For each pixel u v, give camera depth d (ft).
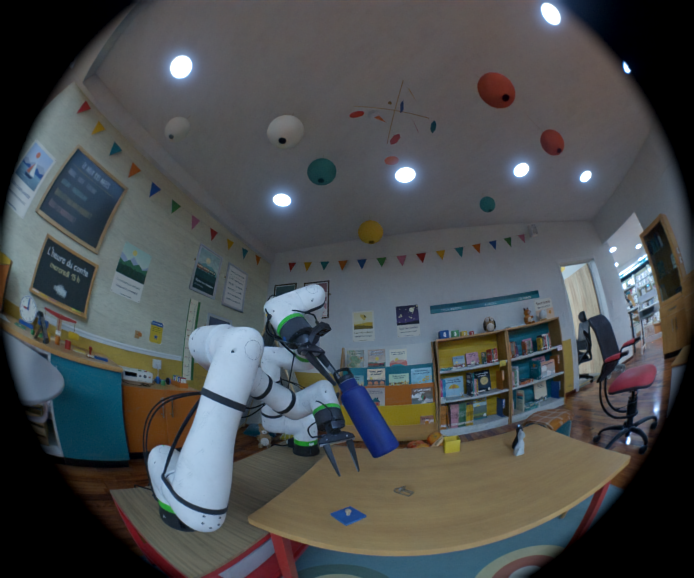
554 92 2.633
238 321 9.128
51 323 1.390
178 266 6.210
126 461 1.614
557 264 7.766
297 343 1.976
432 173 7.041
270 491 1.669
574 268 9.214
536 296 7.705
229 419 1.059
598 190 5.309
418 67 3.489
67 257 2.057
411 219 9.715
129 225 4.188
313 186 7.790
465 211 8.906
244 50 2.787
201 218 7.378
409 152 6.260
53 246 1.559
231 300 8.834
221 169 6.465
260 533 0.841
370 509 1.213
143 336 4.447
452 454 2.194
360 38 2.859
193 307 6.666
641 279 7.658
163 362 4.966
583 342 6.617
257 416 7.740
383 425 1.452
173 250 6.009
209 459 0.811
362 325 9.652
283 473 2.225
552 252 8.086
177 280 6.124
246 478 1.863
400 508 1.177
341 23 2.460
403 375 7.970
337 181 7.593
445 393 6.865
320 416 2.083
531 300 7.774
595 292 6.861
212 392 1.086
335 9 2.077
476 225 9.839
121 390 2.545
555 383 5.616
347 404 1.601
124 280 4.019
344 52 3.240
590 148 3.650
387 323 9.403
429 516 0.964
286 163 6.656
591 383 5.041
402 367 8.138
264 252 11.432
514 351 6.613
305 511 1.157
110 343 3.220
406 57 3.265
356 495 1.490
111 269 3.581
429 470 1.876
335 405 2.220
